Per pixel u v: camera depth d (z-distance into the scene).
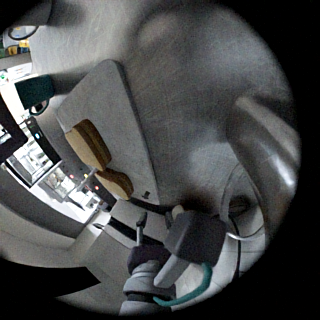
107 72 0.084
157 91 0.084
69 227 1.370
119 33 0.055
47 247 0.771
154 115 0.104
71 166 1.151
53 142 0.925
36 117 0.711
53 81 0.155
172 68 0.063
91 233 1.543
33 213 0.826
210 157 0.094
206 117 0.073
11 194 0.599
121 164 0.195
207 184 0.120
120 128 0.130
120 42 0.062
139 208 0.325
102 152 0.171
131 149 0.147
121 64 0.080
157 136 0.120
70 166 1.137
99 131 0.161
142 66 0.074
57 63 0.113
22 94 0.103
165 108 0.092
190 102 0.074
